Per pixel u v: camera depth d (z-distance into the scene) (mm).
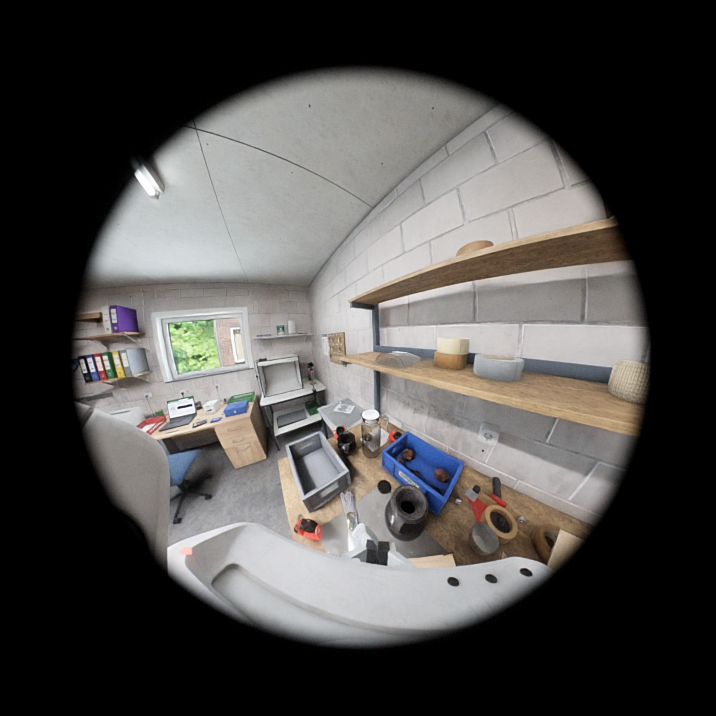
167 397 945
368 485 430
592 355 134
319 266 1431
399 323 699
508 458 311
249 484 906
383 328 812
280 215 618
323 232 866
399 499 254
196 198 302
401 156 322
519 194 171
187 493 556
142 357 709
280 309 1857
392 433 626
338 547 220
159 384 880
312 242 973
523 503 213
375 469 506
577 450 146
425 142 248
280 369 1931
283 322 1916
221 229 561
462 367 331
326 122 189
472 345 420
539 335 241
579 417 75
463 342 317
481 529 193
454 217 351
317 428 1950
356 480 455
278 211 583
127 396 605
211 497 658
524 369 252
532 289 235
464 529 218
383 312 783
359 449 634
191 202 305
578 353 162
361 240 825
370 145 283
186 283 982
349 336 1157
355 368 1149
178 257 601
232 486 833
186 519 411
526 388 170
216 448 1236
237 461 1033
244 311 1518
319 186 472
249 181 345
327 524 284
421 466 487
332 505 349
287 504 333
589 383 118
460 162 242
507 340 320
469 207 297
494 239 278
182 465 582
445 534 221
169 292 867
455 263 254
